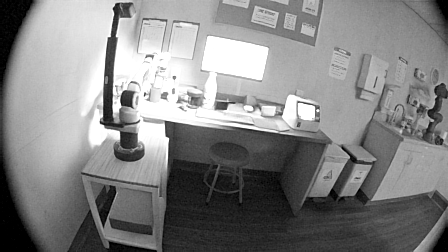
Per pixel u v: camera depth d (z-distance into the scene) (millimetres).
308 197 1841
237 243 1292
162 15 1510
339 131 2052
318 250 1285
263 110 1559
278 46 1695
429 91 2003
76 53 786
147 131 1267
